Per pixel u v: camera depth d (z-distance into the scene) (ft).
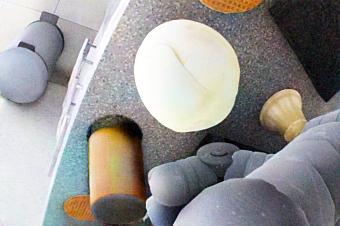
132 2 0.761
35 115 2.969
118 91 0.977
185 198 0.232
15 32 3.259
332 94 1.098
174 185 0.228
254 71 1.034
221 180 0.241
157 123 1.120
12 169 2.191
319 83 1.028
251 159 0.231
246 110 1.173
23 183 2.160
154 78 0.659
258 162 0.226
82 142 1.109
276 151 1.450
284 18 0.785
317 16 0.792
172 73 0.635
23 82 2.581
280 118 1.112
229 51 0.677
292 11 0.771
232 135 1.267
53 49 3.025
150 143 1.191
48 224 1.555
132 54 0.888
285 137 1.099
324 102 1.261
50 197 1.341
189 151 1.280
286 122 1.080
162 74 0.644
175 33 0.652
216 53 0.646
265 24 0.893
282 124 1.100
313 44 0.878
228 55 0.670
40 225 1.781
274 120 1.146
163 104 0.688
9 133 2.496
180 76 0.634
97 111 1.017
